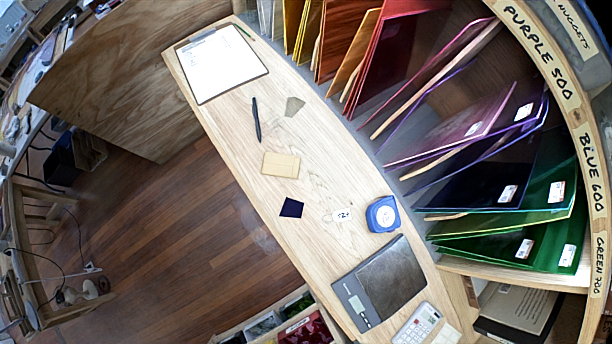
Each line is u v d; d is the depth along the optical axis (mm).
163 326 1179
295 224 485
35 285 554
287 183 500
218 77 546
